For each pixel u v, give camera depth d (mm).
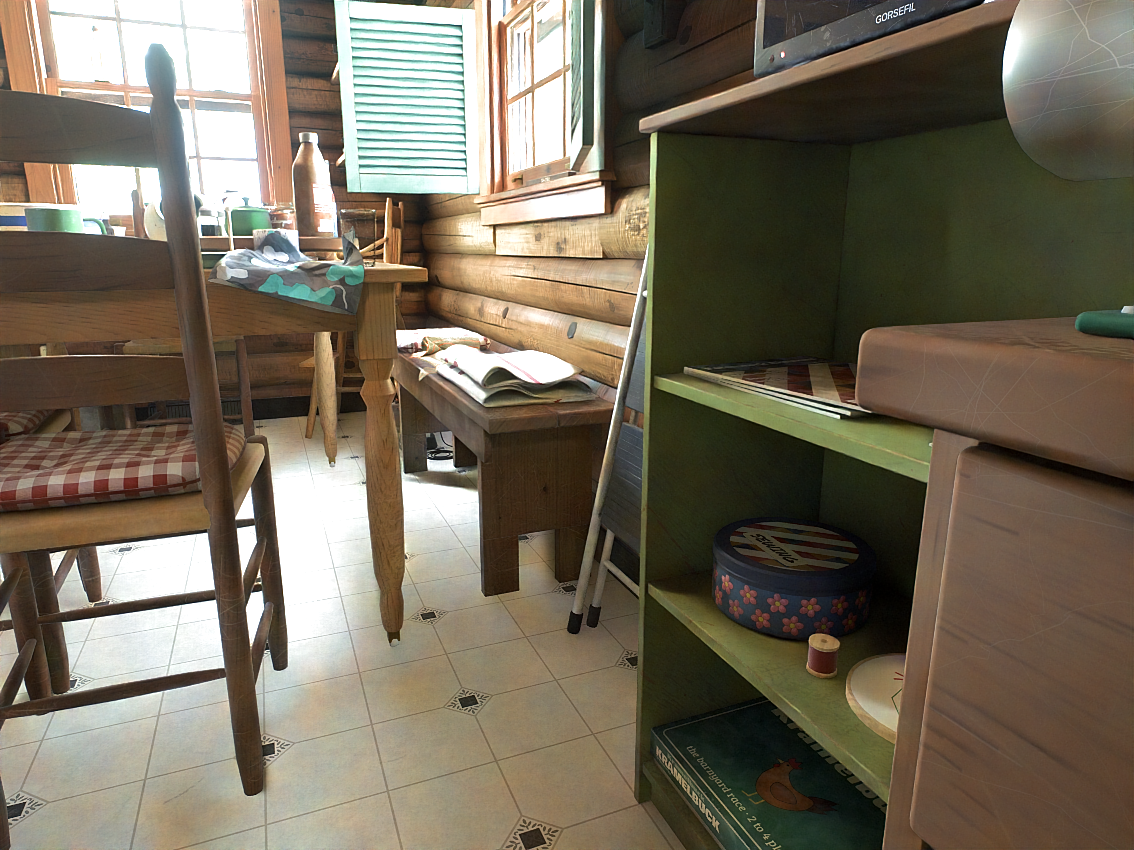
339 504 2275
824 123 781
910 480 901
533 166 2139
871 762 628
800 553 868
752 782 922
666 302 886
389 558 1381
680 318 898
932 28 478
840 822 858
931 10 601
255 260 1173
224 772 1113
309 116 3207
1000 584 193
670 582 966
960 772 210
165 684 990
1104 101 188
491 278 2502
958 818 212
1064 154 209
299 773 1111
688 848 964
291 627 1538
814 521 968
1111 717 169
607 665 1400
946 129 810
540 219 1976
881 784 605
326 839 987
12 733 1202
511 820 1020
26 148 757
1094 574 170
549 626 1544
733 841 851
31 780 1096
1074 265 697
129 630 1525
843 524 1016
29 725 1222
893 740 652
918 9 613
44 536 893
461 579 1762
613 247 1645
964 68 542
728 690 1069
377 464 1334
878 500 953
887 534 944
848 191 952
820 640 758
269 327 1216
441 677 1360
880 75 564
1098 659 171
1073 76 192
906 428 635
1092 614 171
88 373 847
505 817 1026
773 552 870
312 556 1892
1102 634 169
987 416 183
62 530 899
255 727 1045
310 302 1159
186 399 3262
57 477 946
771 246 927
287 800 1057
